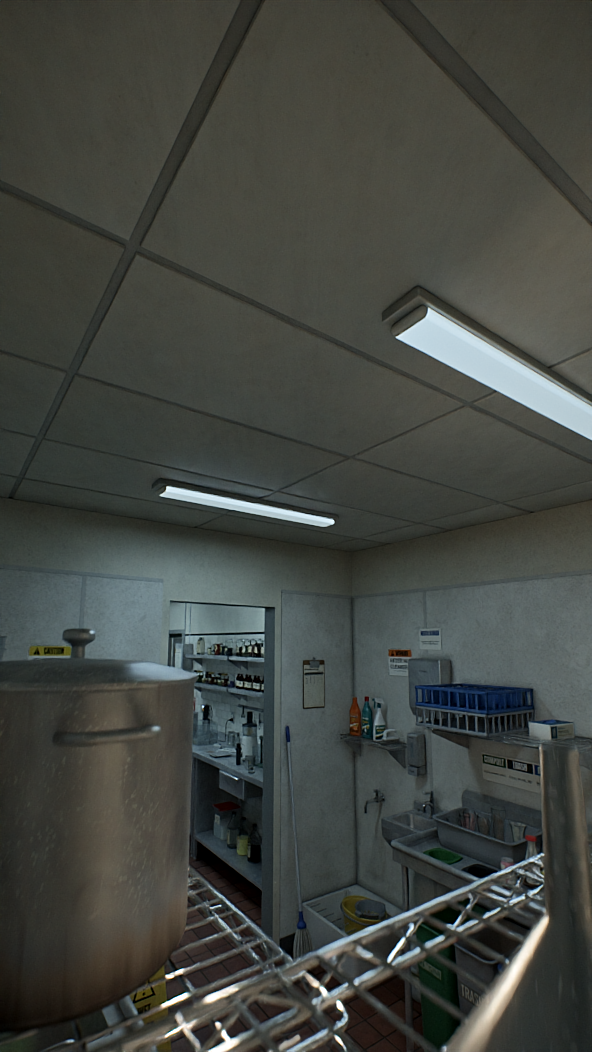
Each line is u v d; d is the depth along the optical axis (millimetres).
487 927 2722
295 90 759
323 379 1580
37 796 367
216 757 5040
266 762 3822
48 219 995
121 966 379
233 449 2153
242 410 1794
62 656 2976
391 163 872
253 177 901
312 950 3442
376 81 745
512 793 3035
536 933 164
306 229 1012
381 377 1564
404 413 1803
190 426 1931
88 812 377
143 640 3272
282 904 3626
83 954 363
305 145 842
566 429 1918
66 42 702
